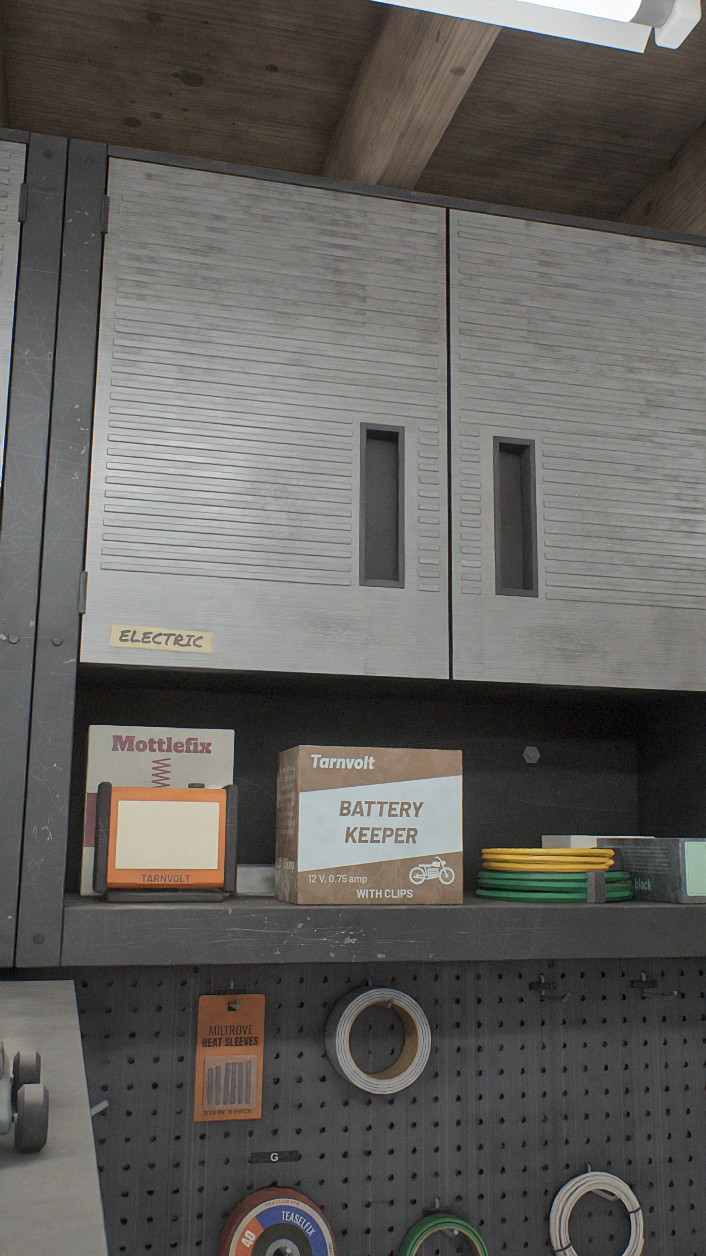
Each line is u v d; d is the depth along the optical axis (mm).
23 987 815
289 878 985
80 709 1209
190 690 1235
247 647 958
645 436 1091
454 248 1080
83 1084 499
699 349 1125
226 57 1201
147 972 1183
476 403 1055
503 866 1064
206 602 956
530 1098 1257
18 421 946
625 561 1060
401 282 1059
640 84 1236
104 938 887
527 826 1308
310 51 1191
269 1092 1191
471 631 1010
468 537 1025
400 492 1017
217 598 959
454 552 1021
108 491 952
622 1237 1253
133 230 1003
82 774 1197
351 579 992
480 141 1341
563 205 1473
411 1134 1218
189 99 1270
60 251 985
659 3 631
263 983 1210
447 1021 1251
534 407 1069
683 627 1064
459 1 662
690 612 1069
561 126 1311
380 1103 1216
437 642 1001
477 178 1415
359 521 1003
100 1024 1163
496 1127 1242
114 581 941
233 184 1036
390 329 1047
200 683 1178
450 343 1060
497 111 1285
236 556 970
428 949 948
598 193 1445
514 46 1180
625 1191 1239
